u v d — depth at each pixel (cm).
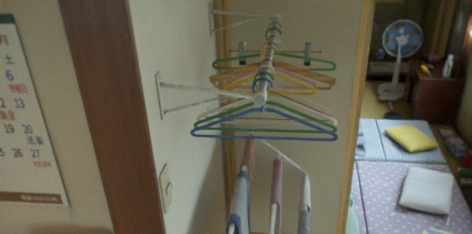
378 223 280.0
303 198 191.0
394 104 434.7
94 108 102.2
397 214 286.4
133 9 94.8
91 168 121.8
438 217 282.7
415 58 417.5
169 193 125.6
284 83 196.5
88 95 100.5
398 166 332.5
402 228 275.9
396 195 302.9
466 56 377.1
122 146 107.0
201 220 174.5
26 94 110.7
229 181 226.0
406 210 289.4
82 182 124.8
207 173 182.4
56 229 136.0
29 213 133.6
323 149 212.4
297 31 183.5
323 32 182.5
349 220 280.2
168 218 128.3
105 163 110.3
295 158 216.9
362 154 348.4
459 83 376.6
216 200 206.3
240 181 166.4
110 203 117.3
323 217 234.6
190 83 147.4
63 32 101.4
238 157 220.2
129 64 95.3
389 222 281.6
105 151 108.4
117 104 100.9
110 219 131.3
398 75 453.9
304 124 124.6
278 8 179.4
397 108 427.3
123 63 95.3
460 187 320.1
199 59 159.0
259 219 240.3
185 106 115.9
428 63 406.1
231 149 218.0
